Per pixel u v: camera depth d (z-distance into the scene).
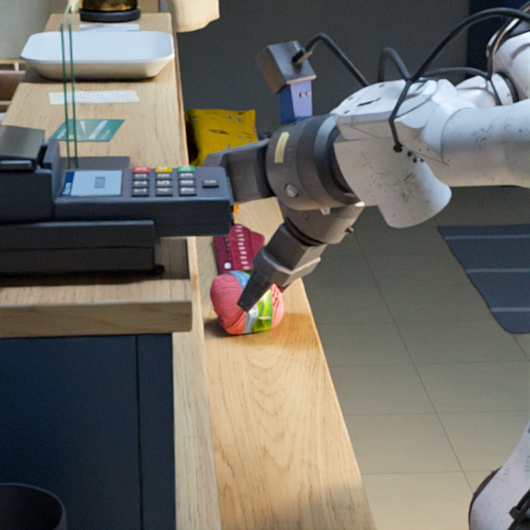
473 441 3.176
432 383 3.486
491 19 5.239
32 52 1.523
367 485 2.973
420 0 5.656
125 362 0.844
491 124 1.137
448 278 4.241
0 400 0.845
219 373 1.760
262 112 5.751
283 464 1.522
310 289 4.147
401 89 1.227
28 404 0.847
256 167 1.347
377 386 3.467
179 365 1.216
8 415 0.849
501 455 3.110
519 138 1.105
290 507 1.431
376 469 3.043
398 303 4.033
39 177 0.855
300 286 2.071
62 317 0.832
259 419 1.631
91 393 0.848
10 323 0.830
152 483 0.870
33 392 0.845
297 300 2.014
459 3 5.671
